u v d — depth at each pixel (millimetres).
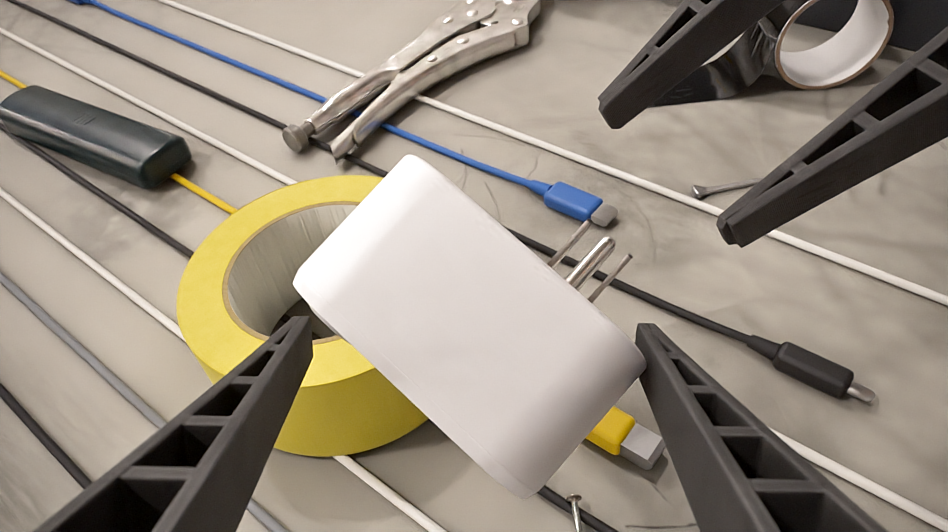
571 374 133
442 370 134
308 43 527
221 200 400
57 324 344
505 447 131
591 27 505
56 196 423
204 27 562
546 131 423
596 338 134
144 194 416
